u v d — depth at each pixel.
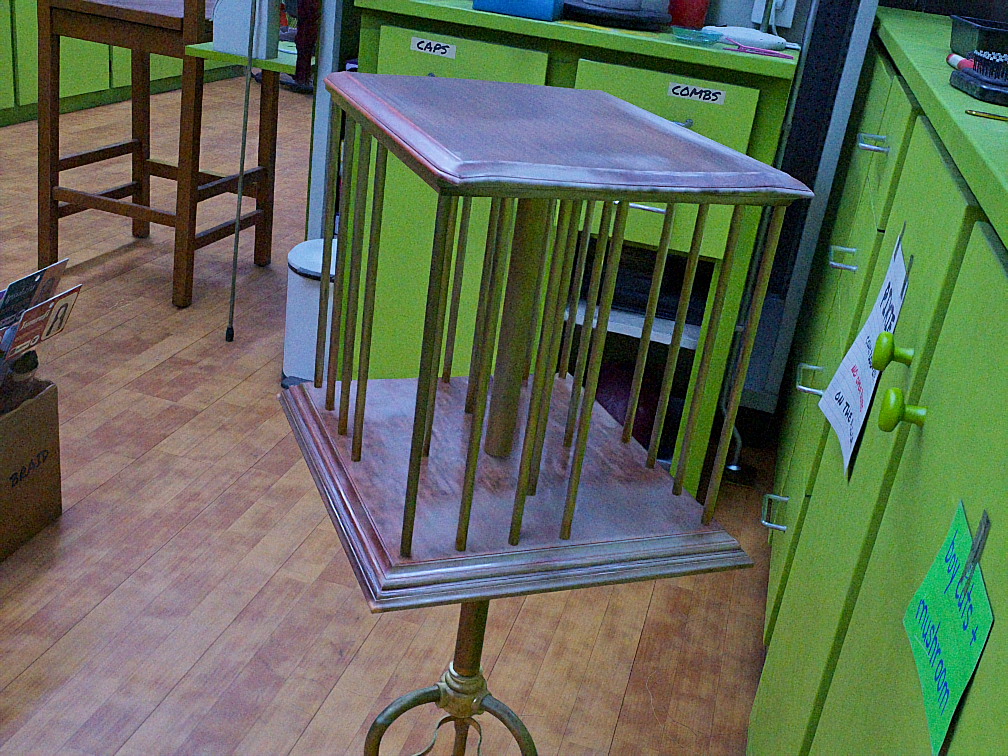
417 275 1.955
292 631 1.594
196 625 1.577
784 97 1.701
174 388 2.270
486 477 0.886
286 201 3.671
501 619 1.688
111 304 2.641
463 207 0.979
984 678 0.460
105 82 4.611
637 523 0.850
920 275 0.891
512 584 0.781
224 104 5.011
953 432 0.631
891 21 1.981
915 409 0.731
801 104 2.708
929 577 0.585
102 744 1.345
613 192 0.700
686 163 0.733
